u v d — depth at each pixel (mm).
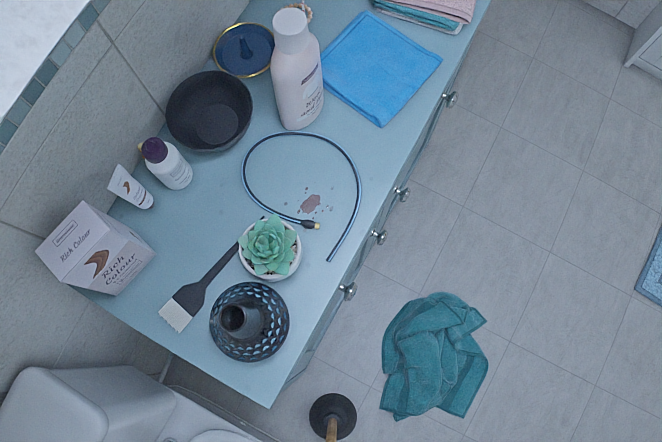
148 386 978
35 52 185
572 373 1449
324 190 772
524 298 1504
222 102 799
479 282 1517
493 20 1731
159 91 742
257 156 785
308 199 768
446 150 1615
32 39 183
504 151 1614
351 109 803
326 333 1485
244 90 759
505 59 1694
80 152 635
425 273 1524
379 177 776
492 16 1735
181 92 761
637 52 1595
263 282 740
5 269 593
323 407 1368
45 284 694
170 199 770
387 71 810
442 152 1613
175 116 763
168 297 735
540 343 1472
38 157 562
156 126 785
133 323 726
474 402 1434
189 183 776
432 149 1616
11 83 181
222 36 817
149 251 724
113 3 551
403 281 1519
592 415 1418
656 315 1486
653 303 1495
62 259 581
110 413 730
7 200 545
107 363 1037
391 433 1416
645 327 1478
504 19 1733
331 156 785
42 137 552
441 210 1569
